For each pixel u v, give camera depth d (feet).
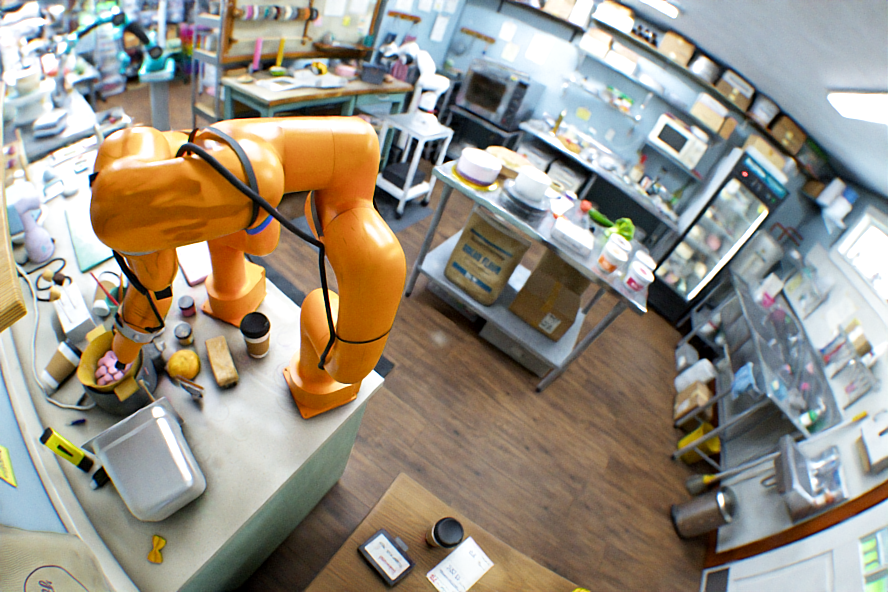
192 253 2.657
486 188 5.236
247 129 0.831
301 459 2.012
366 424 5.256
